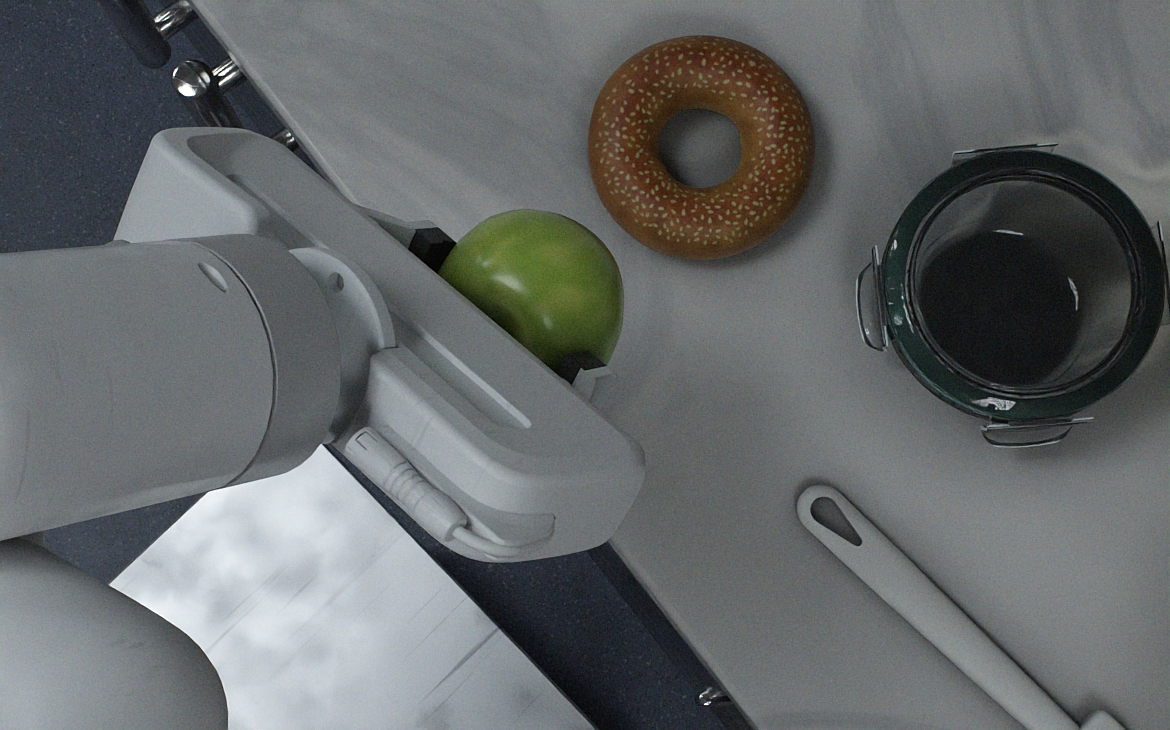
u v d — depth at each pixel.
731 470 0.858
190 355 0.517
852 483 0.857
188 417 0.518
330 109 0.888
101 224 1.806
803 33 0.895
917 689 0.841
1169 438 0.861
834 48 0.893
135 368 0.501
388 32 0.895
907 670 0.842
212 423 0.526
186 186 0.618
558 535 0.591
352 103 0.889
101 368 0.492
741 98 0.857
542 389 0.615
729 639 0.845
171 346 0.513
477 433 0.572
